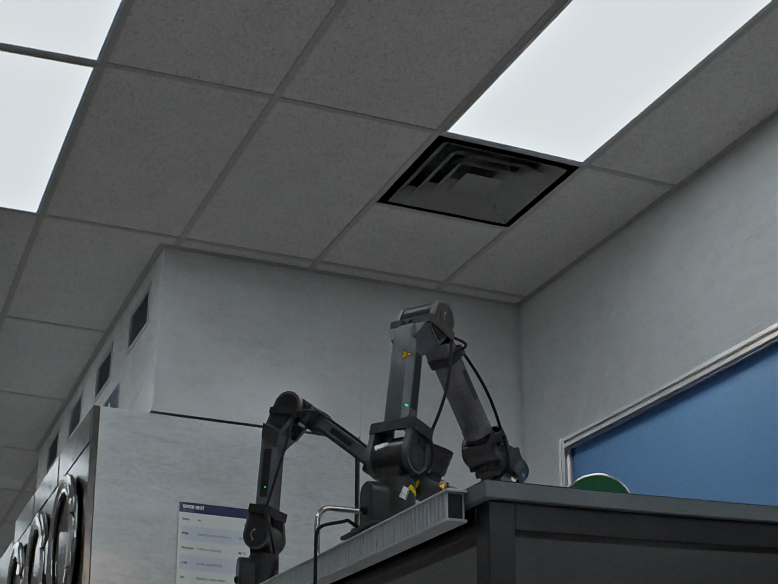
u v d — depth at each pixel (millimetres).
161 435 5226
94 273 5788
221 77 4279
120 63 4189
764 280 4391
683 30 3973
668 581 2281
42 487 6275
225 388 5404
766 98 4342
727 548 1823
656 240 5085
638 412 3346
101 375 6528
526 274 5771
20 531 6936
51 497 5949
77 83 4291
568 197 5074
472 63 4195
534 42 4065
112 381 6213
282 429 2778
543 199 5088
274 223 5311
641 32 3994
